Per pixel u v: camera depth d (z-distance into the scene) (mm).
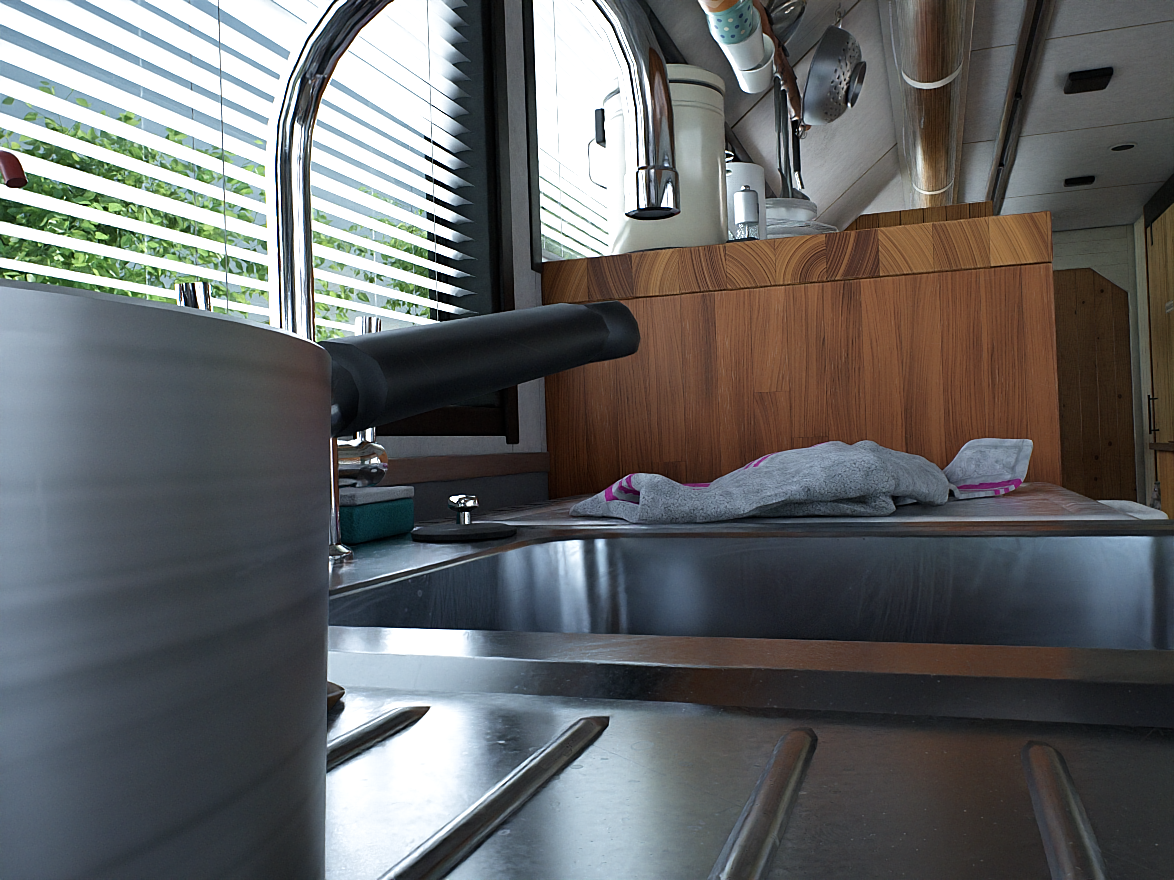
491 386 231
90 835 66
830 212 3920
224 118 769
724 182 1359
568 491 1263
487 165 1150
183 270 721
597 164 1576
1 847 61
